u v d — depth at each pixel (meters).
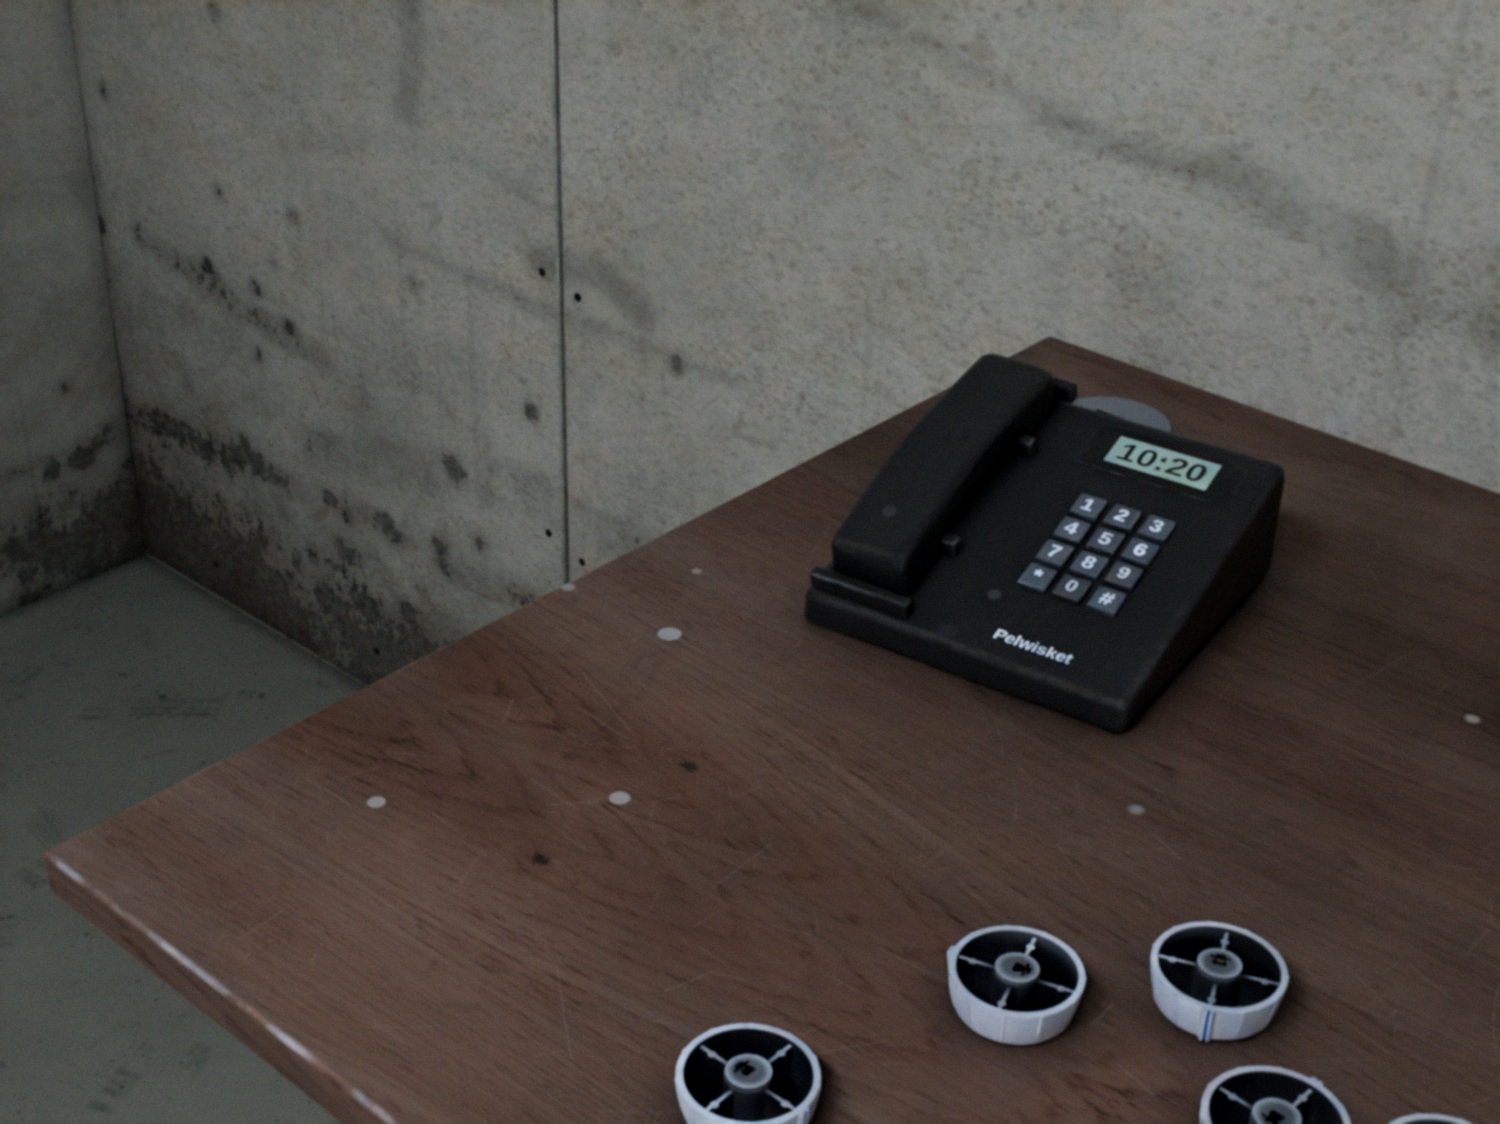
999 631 1.067
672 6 1.651
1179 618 1.059
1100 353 1.494
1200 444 1.149
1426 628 1.127
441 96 1.881
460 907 0.907
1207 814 0.978
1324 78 1.300
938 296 1.577
